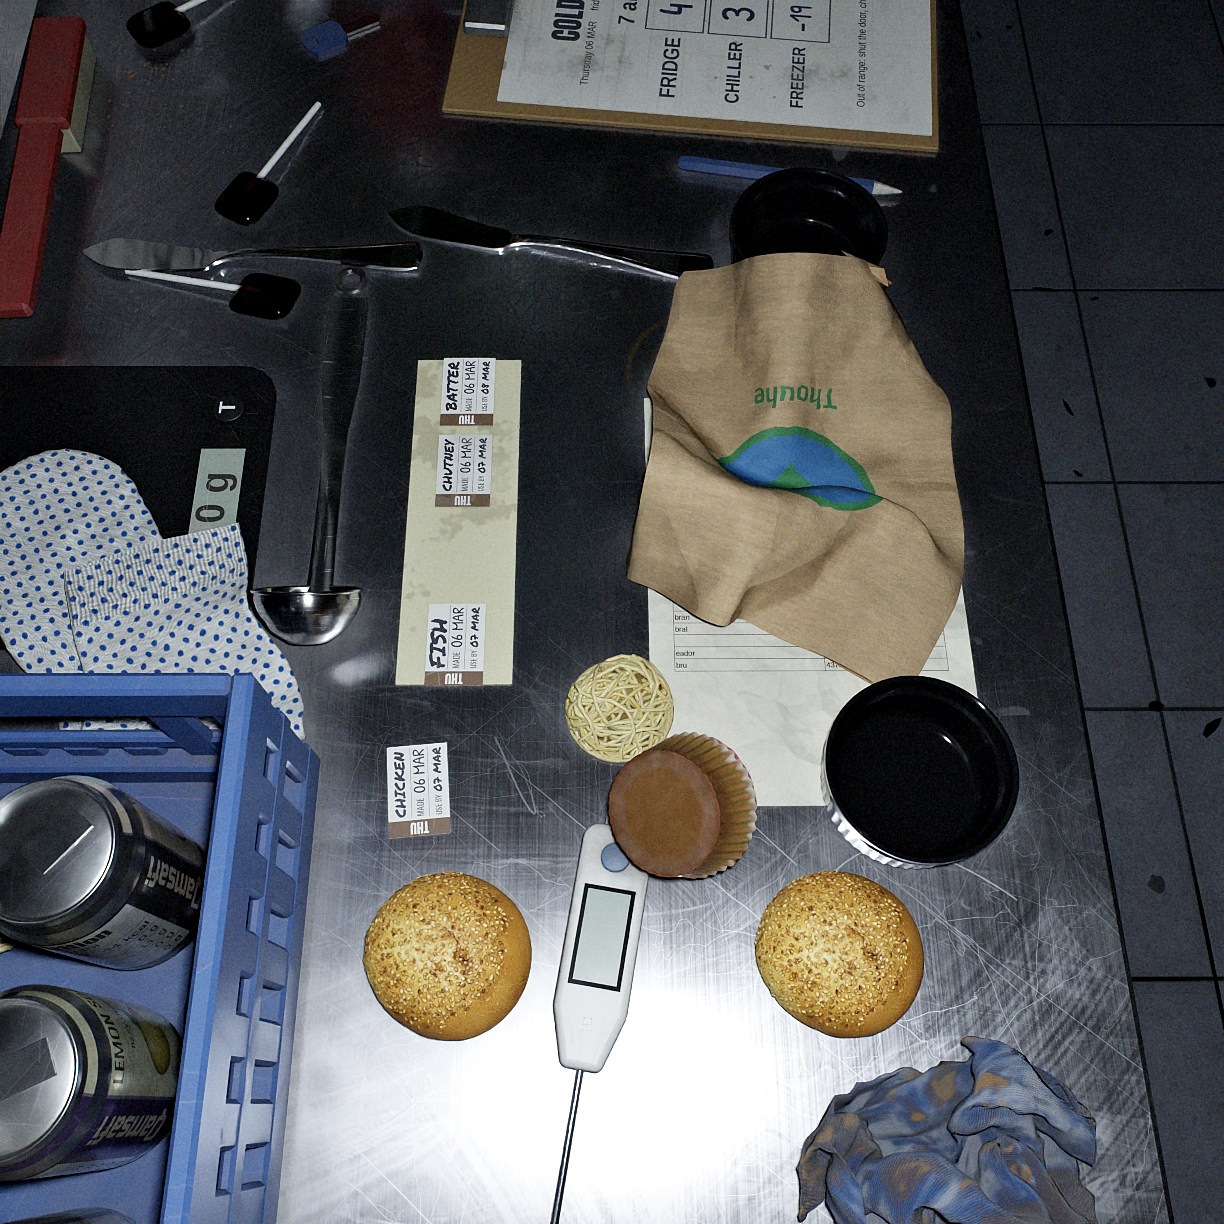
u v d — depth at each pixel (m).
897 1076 0.515
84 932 0.437
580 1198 0.503
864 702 0.558
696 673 0.598
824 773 0.544
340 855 0.561
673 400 0.657
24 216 0.676
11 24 0.336
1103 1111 0.518
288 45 0.773
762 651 0.603
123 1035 0.438
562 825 0.568
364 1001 0.535
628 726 0.574
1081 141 1.868
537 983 0.538
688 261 0.700
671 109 0.746
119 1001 0.476
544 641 0.606
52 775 0.549
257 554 0.624
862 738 0.579
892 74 0.759
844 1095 0.494
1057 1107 0.490
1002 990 0.538
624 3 0.783
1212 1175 1.276
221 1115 0.419
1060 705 0.594
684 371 0.670
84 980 0.526
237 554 0.600
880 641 0.594
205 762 0.545
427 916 0.515
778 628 0.607
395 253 0.701
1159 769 1.457
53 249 0.705
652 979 0.539
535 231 0.713
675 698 0.593
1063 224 1.802
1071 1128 0.487
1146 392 1.680
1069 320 1.729
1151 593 1.553
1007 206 1.814
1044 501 0.641
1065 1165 0.500
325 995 0.536
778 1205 0.503
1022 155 1.856
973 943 0.547
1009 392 0.669
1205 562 1.572
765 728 0.587
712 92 0.752
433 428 0.655
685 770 0.498
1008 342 0.682
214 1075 0.411
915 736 0.580
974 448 0.654
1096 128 1.880
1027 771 0.580
